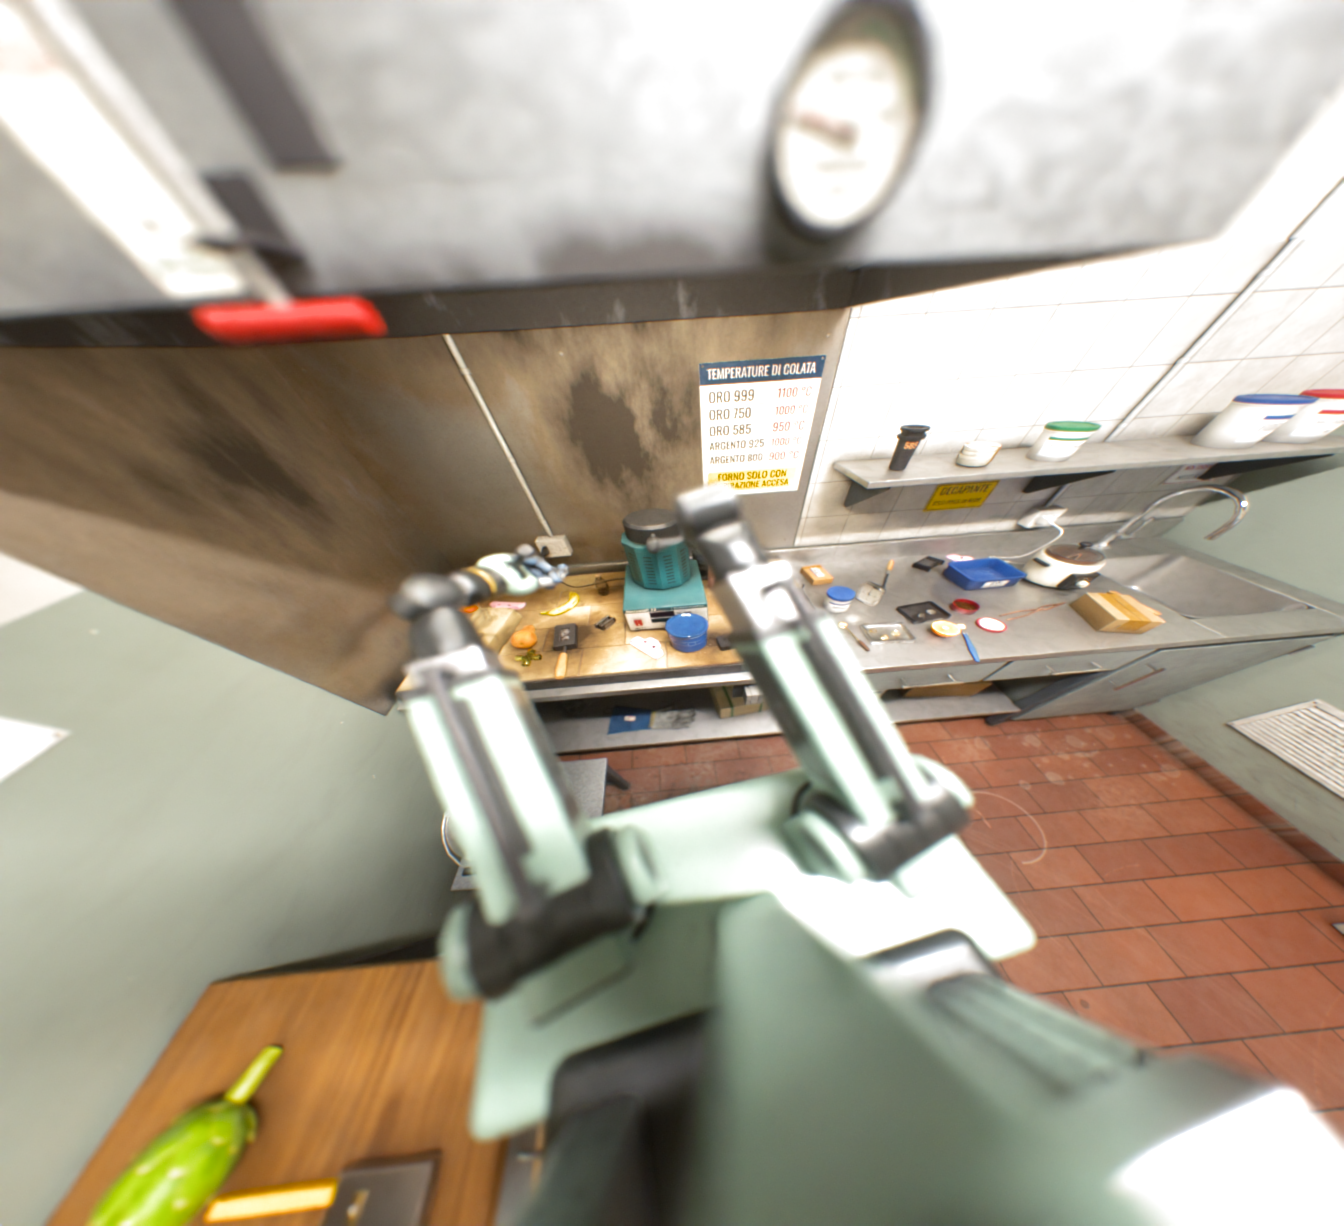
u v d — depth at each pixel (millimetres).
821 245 245
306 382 761
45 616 432
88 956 427
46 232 214
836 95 192
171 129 189
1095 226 248
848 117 198
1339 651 1052
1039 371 861
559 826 311
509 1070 318
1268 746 1200
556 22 173
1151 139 218
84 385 484
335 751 751
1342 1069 837
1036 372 863
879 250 250
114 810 461
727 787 514
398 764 901
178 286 236
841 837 334
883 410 909
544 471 974
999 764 1457
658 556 859
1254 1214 139
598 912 287
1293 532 1100
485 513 1070
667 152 208
